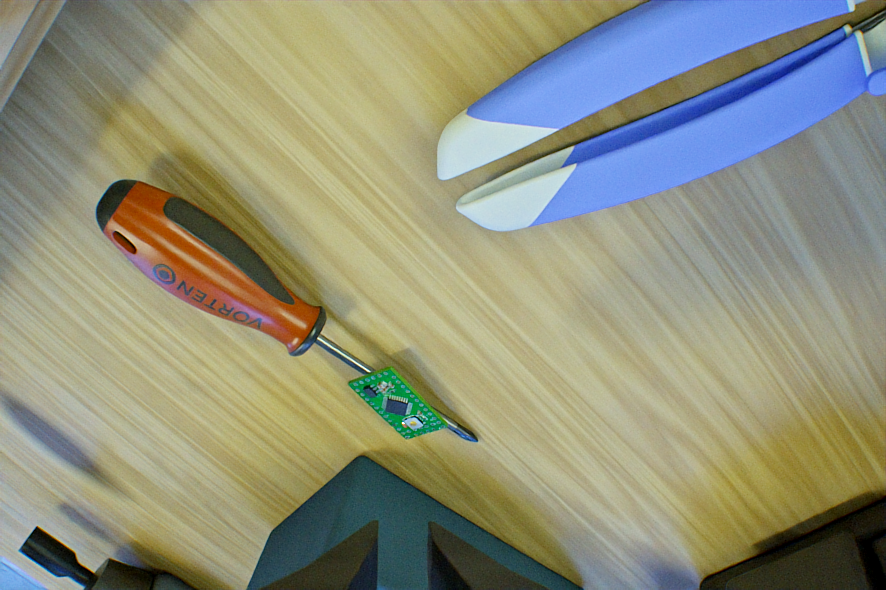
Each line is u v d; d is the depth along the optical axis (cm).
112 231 19.0
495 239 20.0
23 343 26.6
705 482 24.0
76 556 33.0
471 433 24.4
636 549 26.8
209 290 19.7
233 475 28.7
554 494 25.7
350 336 23.0
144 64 18.7
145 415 27.6
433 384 23.6
